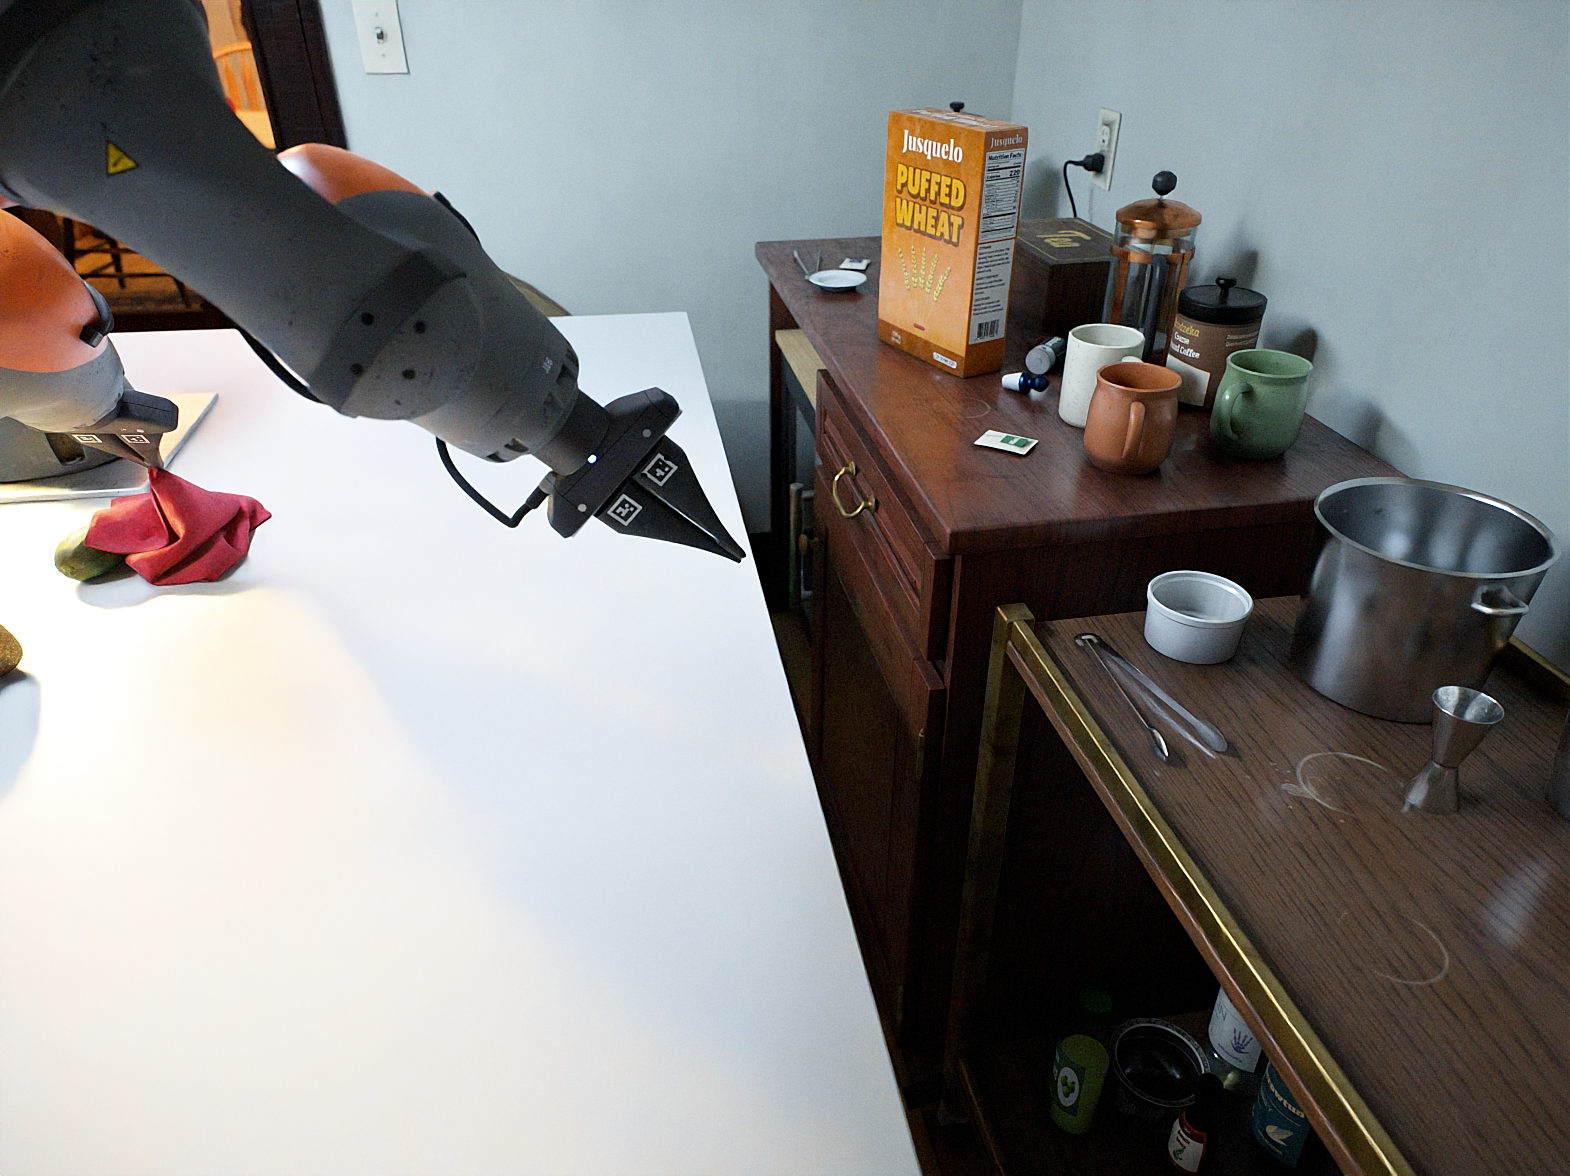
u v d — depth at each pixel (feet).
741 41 6.440
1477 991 2.269
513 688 3.170
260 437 4.713
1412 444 3.834
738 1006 2.240
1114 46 5.601
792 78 6.591
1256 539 3.713
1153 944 4.730
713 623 3.466
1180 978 4.887
